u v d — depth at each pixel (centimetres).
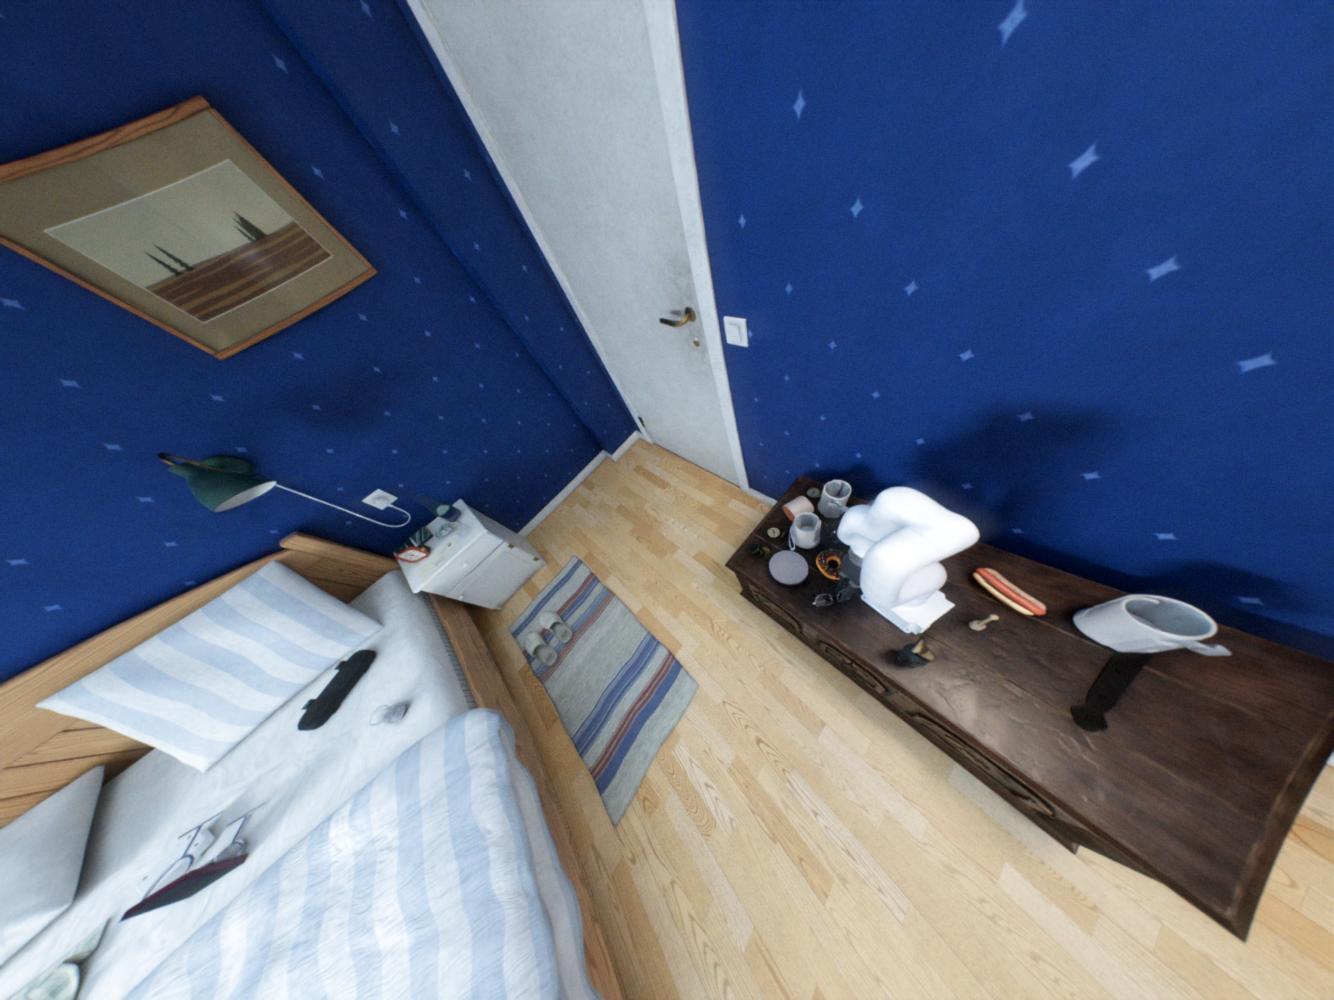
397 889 103.4
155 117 118.5
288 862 117.5
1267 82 49.7
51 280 121.9
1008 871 114.9
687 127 82.5
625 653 176.5
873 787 127.3
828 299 85.9
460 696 148.2
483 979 91.8
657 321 137.1
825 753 134.1
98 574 149.7
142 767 173.2
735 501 201.1
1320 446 66.9
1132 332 65.2
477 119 132.2
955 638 98.8
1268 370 62.9
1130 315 64.0
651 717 157.8
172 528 152.1
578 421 233.7
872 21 59.8
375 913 102.9
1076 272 63.2
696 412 169.6
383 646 165.2
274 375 146.1
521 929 96.4
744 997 119.7
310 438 158.4
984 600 101.2
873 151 66.4
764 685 149.3
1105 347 67.7
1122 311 64.0
